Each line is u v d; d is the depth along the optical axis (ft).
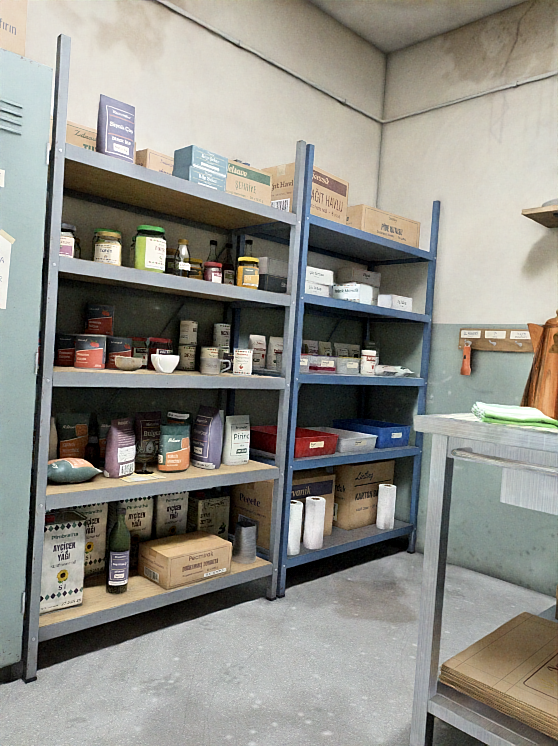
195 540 7.500
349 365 9.256
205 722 5.294
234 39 8.630
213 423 7.459
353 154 10.794
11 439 5.454
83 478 6.257
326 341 10.623
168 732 5.122
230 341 9.020
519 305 9.316
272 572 7.992
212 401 8.900
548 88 9.083
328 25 10.105
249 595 8.149
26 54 6.695
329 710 5.600
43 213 5.519
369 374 9.647
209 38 8.417
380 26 10.347
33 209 5.452
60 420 6.910
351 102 10.658
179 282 6.630
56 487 6.047
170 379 6.633
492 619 7.893
